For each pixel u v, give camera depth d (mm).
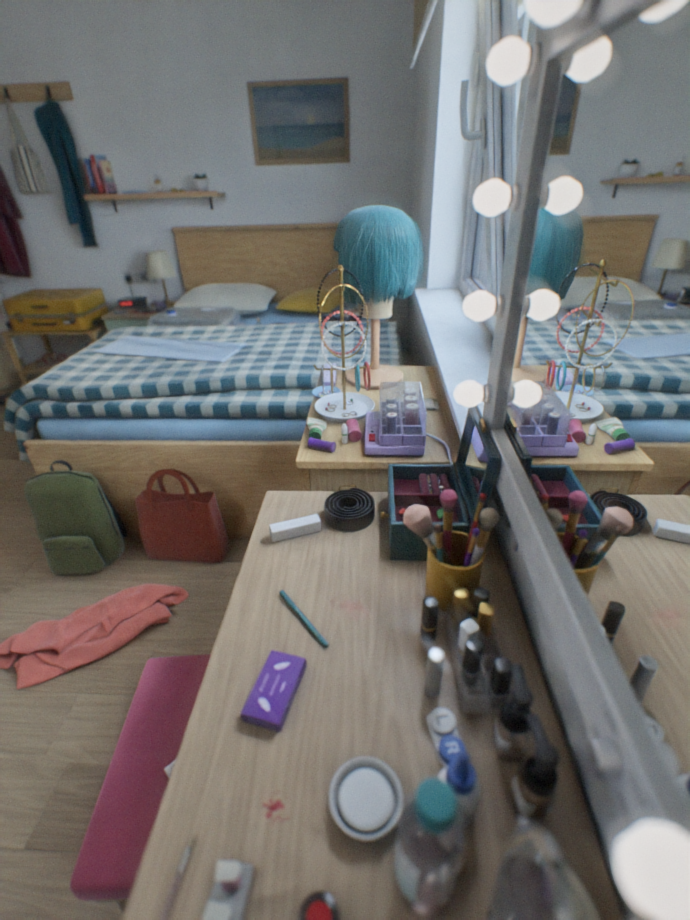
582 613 462
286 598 753
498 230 1305
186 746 571
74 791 1211
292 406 1745
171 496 1856
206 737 579
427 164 2184
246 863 472
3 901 1030
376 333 1340
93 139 2991
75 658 1510
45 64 2807
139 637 1611
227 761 555
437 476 950
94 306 3308
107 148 3011
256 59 2737
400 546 813
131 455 1836
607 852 479
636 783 347
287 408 1751
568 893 260
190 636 1608
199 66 2769
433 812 363
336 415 1199
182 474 1775
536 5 421
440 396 1299
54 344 3723
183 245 3242
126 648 1575
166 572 1871
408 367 1495
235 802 518
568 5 417
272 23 2650
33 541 2056
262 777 539
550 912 254
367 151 2936
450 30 1685
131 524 2021
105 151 3021
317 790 526
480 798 515
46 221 3258
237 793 526
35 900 1030
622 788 366
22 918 1005
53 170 3094
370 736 575
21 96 2882
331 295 3064
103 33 2717
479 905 440
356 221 1152
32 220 3260
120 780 818
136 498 1800
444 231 2020
